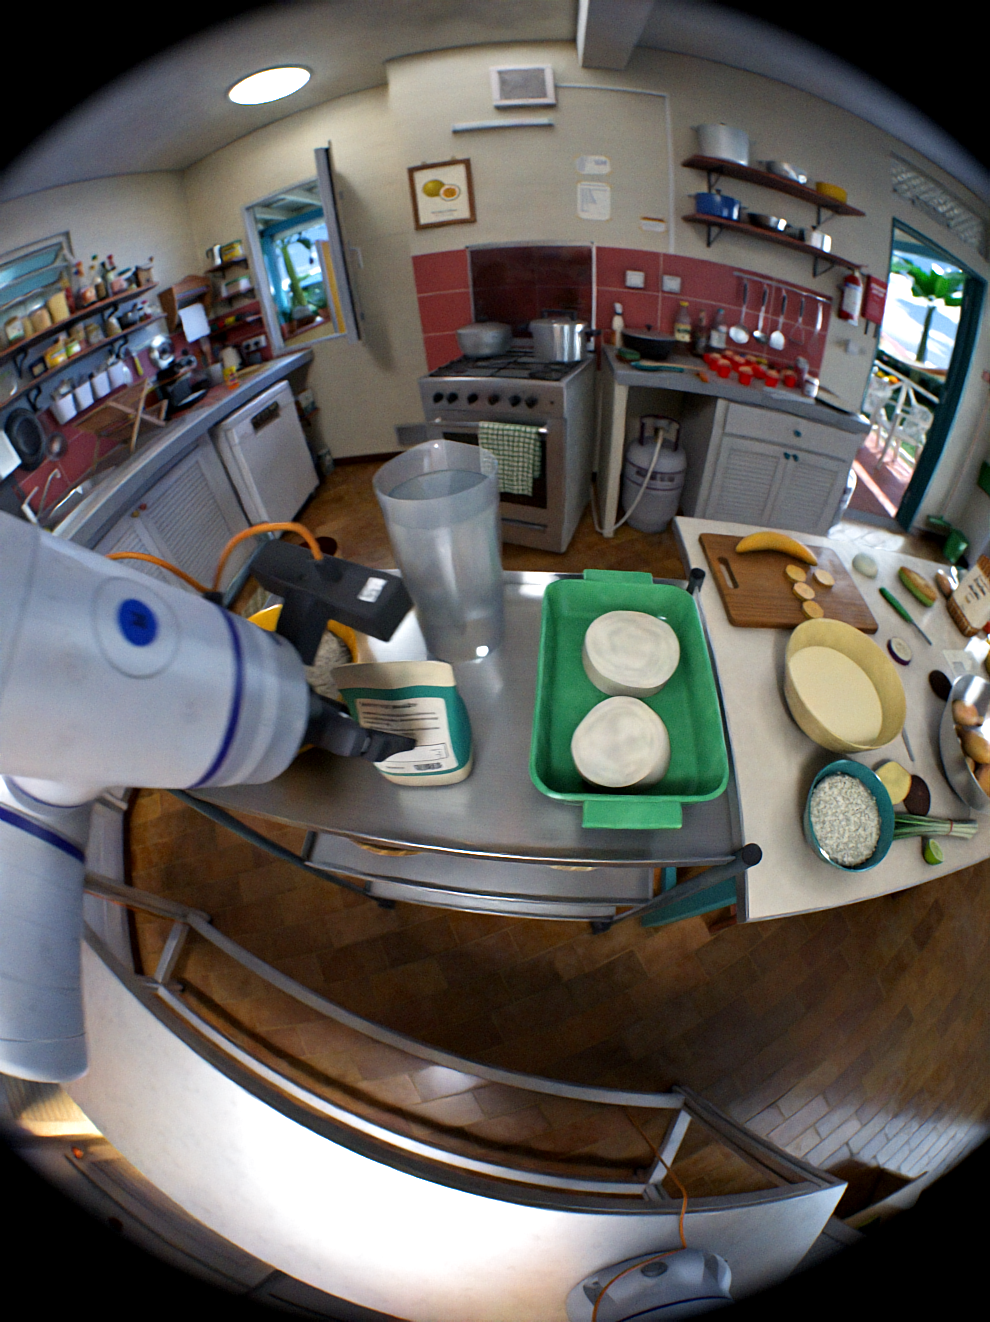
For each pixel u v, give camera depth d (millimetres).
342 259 1315
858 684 519
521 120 805
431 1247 126
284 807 425
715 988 863
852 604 663
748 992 831
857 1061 547
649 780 400
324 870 771
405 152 980
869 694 505
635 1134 599
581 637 536
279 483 2112
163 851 1198
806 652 567
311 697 261
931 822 375
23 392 746
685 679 479
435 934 1058
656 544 2038
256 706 185
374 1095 726
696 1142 536
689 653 483
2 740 73
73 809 142
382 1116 679
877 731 465
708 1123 436
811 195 706
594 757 412
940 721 496
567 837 392
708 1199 154
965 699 456
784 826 456
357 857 720
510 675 517
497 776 438
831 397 1397
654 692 471
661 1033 806
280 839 1250
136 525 1275
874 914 863
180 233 1229
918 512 1959
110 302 976
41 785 112
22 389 726
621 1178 494
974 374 1027
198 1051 295
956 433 1399
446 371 1626
